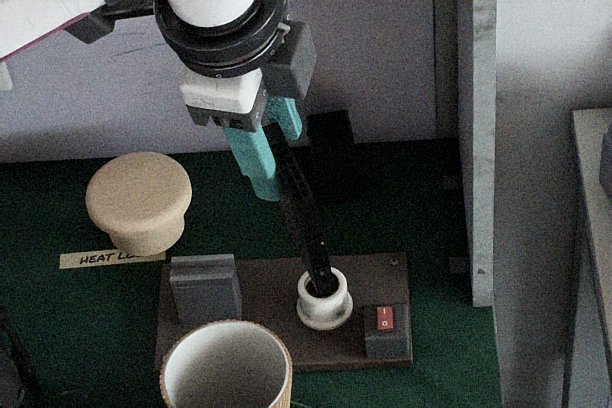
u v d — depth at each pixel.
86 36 0.813
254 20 0.773
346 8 1.300
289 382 1.117
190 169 1.427
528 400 1.877
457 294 1.299
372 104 1.391
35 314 1.324
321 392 1.243
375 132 1.421
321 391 1.243
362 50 1.338
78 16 0.709
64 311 1.324
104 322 1.311
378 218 1.365
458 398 1.227
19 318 1.323
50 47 1.336
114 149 1.440
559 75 1.438
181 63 1.351
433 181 1.390
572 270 1.672
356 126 1.414
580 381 1.691
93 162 1.444
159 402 1.250
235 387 1.209
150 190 1.330
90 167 1.440
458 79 1.346
